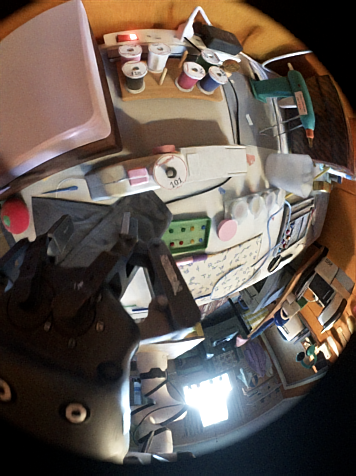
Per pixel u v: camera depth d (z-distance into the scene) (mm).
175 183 87
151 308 56
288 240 234
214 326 1568
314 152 81
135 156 170
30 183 155
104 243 214
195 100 136
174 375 1317
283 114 117
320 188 130
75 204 190
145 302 274
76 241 213
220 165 137
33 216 196
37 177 134
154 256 76
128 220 114
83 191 186
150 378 318
